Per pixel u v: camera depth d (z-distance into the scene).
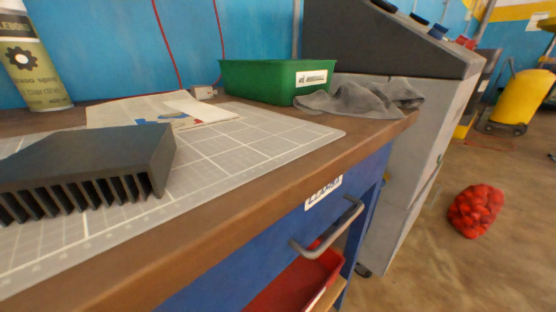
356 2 0.550
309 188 0.195
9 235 0.118
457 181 1.677
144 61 0.536
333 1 0.592
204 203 0.148
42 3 0.393
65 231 0.121
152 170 0.138
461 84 0.455
